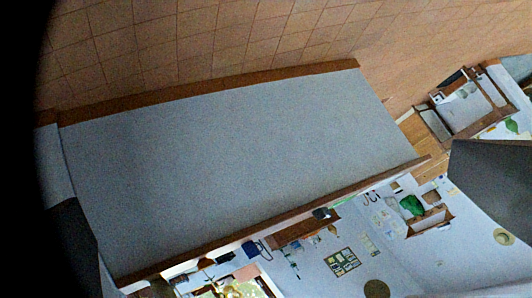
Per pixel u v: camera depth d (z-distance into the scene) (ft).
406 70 12.135
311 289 17.606
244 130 6.103
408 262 22.056
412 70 12.457
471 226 18.821
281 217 5.587
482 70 15.911
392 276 21.522
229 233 4.920
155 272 3.564
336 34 7.471
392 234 21.953
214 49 5.328
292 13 5.855
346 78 8.585
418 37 10.060
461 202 18.700
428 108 17.502
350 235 21.377
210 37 4.980
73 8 2.430
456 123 17.619
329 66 8.369
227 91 6.216
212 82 6.022
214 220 4.850
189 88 5.600
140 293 11.517
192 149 5.173
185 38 4.566
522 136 15.295
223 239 4.661
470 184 0.255
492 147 0.235
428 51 11.530
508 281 18.707
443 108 17.502
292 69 7.574
